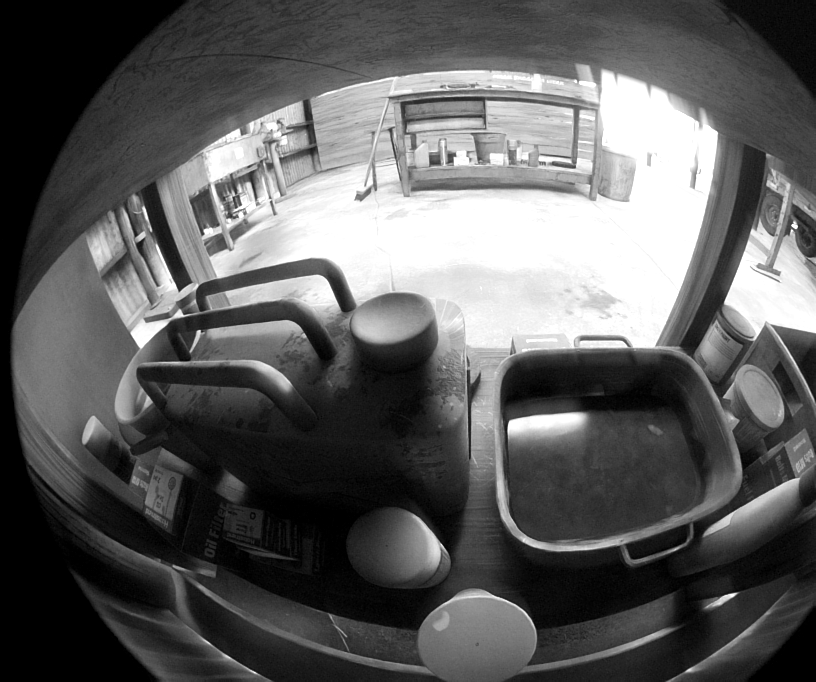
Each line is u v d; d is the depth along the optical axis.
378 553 0.162
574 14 0.061
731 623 0.156
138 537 0.195
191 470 0.358
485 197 1.931
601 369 0.423
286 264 0.244
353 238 1.518
